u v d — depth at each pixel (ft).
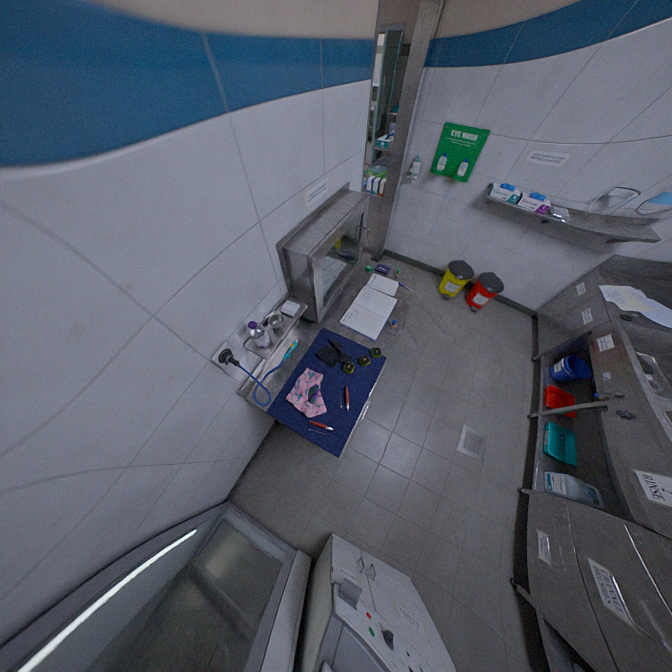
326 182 2.910
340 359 3.813
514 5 3.423
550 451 4.817
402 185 6.735
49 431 1.159
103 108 0.856
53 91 0.773
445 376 6.627
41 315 0.943
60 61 0.772
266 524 4.711
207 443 3.073
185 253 1.588
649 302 4.519
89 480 1.504
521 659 3.591
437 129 4.944
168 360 1.868
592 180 4.232
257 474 5.320
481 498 4.835
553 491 4.192
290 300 3.398
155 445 2.078
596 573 3.108
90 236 0.986
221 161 1.463
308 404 3.359
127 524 2.076
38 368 1.009
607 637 2.955
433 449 5.553
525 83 3.758
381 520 4.735
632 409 3.421
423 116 4.859
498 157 4.740
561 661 3.313
